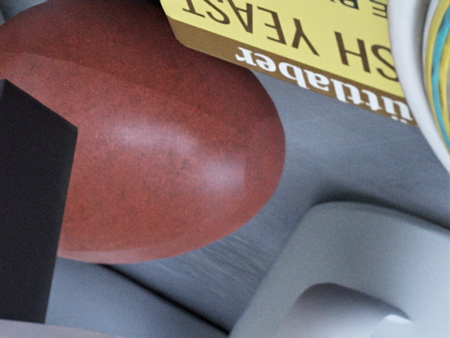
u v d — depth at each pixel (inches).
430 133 5.37
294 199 13.69
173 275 18.62
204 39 8.22
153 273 19.11
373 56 7.24
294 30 7.48
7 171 2.01
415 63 5.01
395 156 11.55
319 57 7.59
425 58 4.71
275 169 10.33
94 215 10.20
